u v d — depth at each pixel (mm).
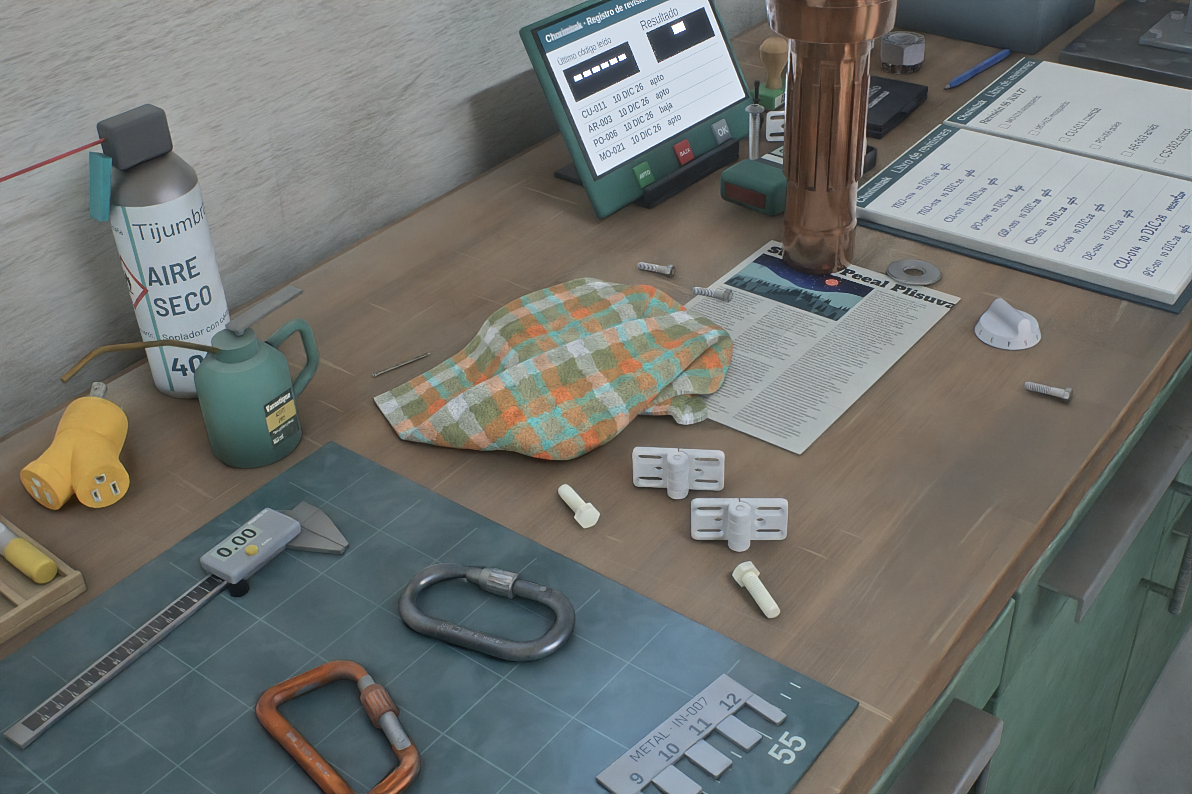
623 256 1149
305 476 907
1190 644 1964
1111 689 1422
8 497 905
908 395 962
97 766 705
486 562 827
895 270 1099
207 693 746
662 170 1236
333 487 895
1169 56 1443
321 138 1148
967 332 1028
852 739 704
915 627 770
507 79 1317
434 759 701
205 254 948
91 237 996
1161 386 1015
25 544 830
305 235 1170
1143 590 1372
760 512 827
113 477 880
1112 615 1265
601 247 1164
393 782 678
